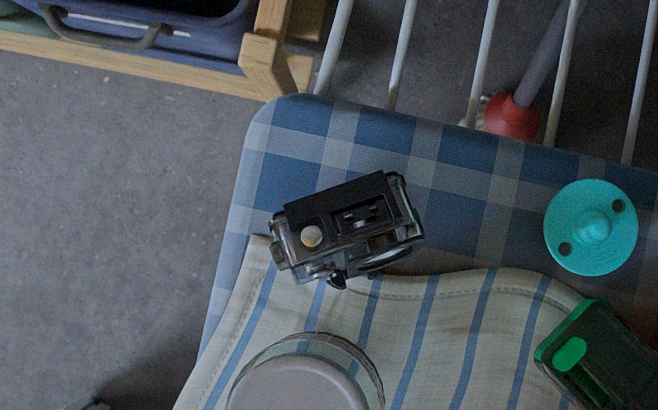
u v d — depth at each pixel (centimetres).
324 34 145.1
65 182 149.8
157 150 148.2
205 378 59.7
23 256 150.7
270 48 86.1
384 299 58.4
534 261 57.6
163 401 148.6
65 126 149.7
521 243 57.7
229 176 147.0
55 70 149.8
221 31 93.9
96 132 149.2
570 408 57.4
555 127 59.2
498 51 142.3
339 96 145.0
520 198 57.6
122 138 148.8
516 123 124.8
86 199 149.5
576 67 141.0
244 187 59.7
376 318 58.5
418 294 58.2
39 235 150.4
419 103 143.7
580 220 53.9
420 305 58.2
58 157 149.9
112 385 149.4
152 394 148.8
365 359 54.1
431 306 58.1
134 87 148.4
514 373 57.7
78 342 149.9
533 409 57.6
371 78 144.5
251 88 112.4
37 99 150.2
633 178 57.0
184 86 147.6
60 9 95.6
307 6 135.4
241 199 59.7
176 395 148.4
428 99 143.6
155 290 148.5
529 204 57.6
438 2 143.2
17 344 151.0
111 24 103.3
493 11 59.5
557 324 57.3
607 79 140.5
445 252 58.2
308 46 145.4
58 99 149.8
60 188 149.9
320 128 58.9
